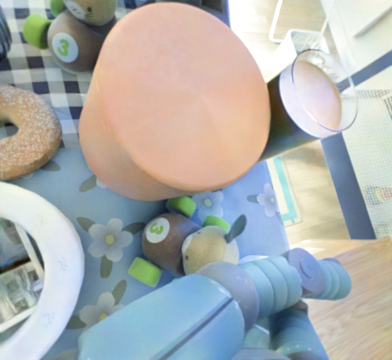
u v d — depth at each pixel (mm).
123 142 130
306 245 1284
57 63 253
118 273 241
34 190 233
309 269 76
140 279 220
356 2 1678
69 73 268
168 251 220
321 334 827
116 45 133
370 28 1705
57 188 240
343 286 81
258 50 1637
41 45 250
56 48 236
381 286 961
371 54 1722
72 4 215
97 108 136
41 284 145
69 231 137
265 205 315
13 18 260
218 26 165
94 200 248
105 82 128
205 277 59
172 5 151
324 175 1590
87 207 245
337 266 85
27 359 118
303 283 72
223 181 156
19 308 144
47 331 122
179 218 236
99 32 254
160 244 220
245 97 170
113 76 130
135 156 132
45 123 223
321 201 1533
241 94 168
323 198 1544
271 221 313
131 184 175
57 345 213
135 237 254
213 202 292
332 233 1507
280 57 1686
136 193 197
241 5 1677
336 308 869
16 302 140
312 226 1468
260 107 175
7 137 234
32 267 145
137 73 136
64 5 254
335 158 1371
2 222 150
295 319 75
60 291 128
